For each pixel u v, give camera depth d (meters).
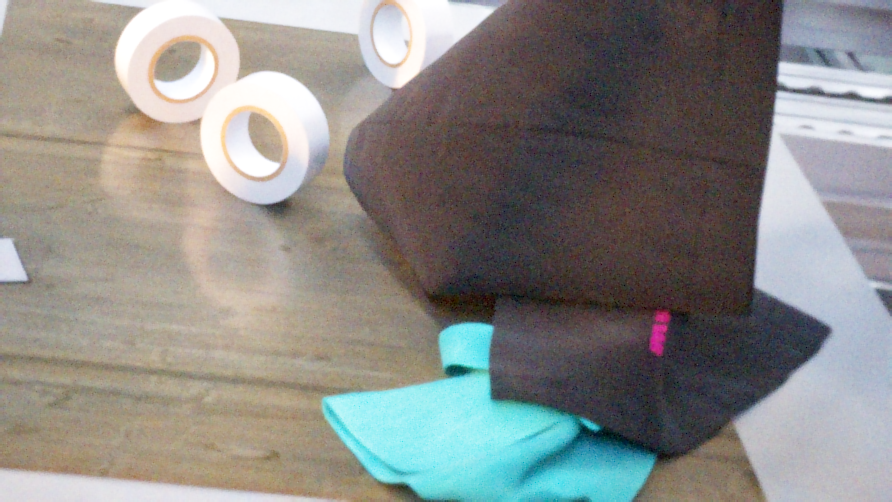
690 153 0.904
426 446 0.853
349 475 0.834
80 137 1.073
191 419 0.853
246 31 1.236
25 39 1.175
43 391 0.855
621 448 0.881
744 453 0.896
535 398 0.862
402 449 0.850
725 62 0.896
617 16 0.927
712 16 0.897
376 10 1.196
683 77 0.905
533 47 0.942
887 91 2.312
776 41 0.892
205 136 1.039
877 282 2.897
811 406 0.947
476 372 0.897
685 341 0.970
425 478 0.819
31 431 0.828
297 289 0.963
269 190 1.029
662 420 0.883
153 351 0.895
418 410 0.871
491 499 0.822
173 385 0.874
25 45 1.168
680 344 0.966
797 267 1.072
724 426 0.913
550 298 0.931
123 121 1.098
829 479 0.894
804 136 2.118
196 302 0.938
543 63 0.937
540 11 0.945
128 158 1.059
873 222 2.153
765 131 0.893
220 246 0.989
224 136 1.034
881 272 2.174
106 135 1.079
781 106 2.228
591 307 0.923
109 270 0.953
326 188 1.063
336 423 0.864
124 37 1.096
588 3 0.933
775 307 1.023
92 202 1.010
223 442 0.841
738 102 0.896
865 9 2.751
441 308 0.968
